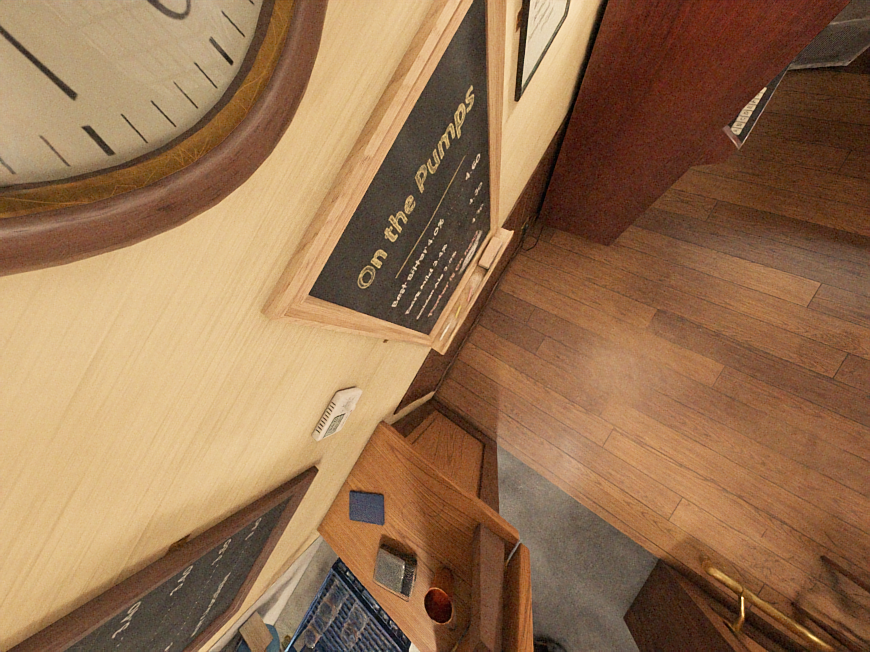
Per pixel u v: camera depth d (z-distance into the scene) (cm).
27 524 20.2
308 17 13.3
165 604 39.7
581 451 161.2
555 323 177.9
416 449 93.4
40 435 18.3
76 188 9.9
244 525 45.9
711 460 141.3
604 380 163.3
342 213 29.1
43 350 16.4
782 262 144.9
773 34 61.8
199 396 27.5
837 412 129.2
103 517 25.1
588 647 145.2
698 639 108.6
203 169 12.7
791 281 142.5
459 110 40.8
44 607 24.6
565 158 124.7
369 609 94.0
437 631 79.5
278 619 115.1
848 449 126.0
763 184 153.3
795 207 146.9
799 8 57.0
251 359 31.0
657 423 151.3
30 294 14.9
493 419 180.8
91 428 20.7
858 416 126.7
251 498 46.8
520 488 168.7
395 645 88.5
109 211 10.9
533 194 136.0
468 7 30.0
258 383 33.9
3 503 18.4
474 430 177.7
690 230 161.3
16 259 9.7
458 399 190.9
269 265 26.8
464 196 59.1
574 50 75.7
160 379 23.3
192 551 36.9
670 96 82.5
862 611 117.0
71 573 25.2
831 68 151.8
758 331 143.5
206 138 12.2
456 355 188.8
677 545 140.2
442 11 27.2
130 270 18.0
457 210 59.7
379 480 93.3
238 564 54.4
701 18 65.3
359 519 92.4
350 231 33.6
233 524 42.8
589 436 161.1
